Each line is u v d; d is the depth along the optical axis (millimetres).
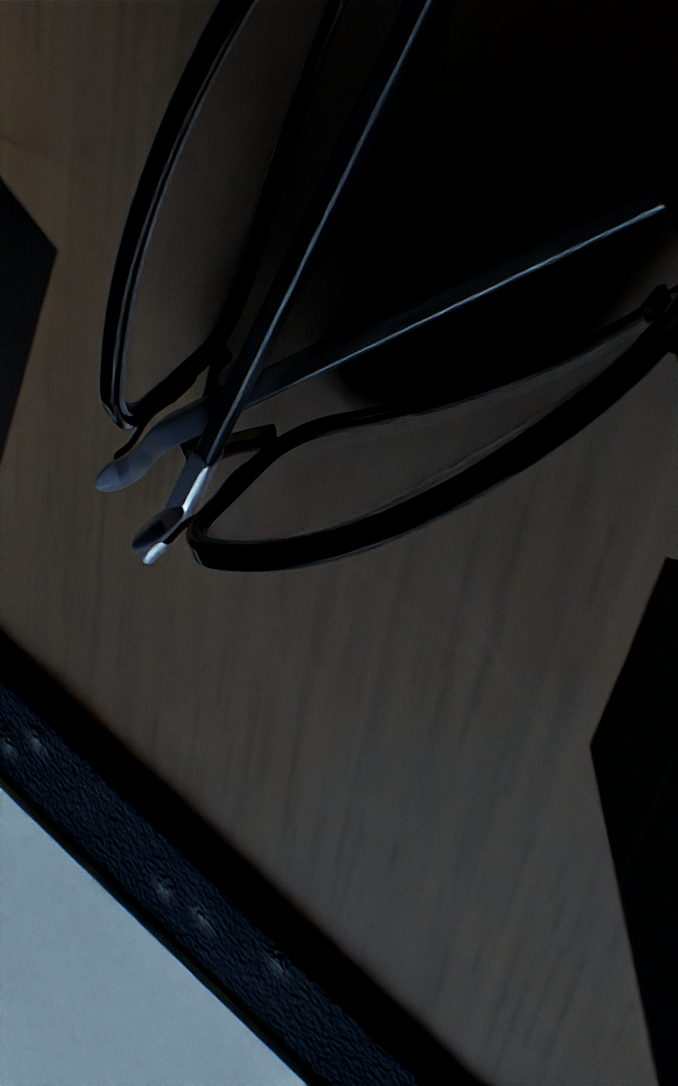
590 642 134
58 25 142
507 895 155
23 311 75
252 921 180
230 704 170
